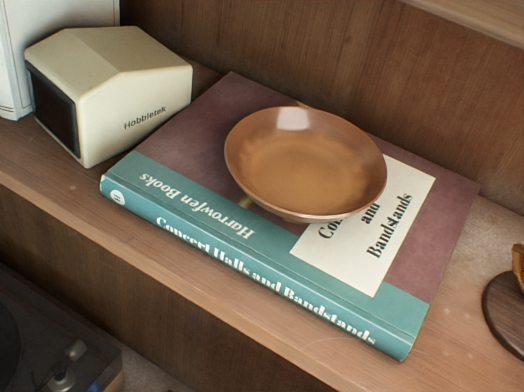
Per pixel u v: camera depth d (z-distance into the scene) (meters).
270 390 0.951
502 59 0.451
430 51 0.478
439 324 0.421
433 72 0.487
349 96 0.545
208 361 1.007
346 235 0.438
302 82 0.564
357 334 0.395
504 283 0.446
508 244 0.490
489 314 0.424
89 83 0.440
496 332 0.416
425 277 0.420
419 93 0.505
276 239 0.425
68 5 0.503
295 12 0.524
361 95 0.538
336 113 0.564
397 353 0.384
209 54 0.606
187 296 0.426
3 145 0.489
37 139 0.500
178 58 0.506
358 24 0.498
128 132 0.491
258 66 0.582
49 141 0.500
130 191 0.440
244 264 0.415
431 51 0.478
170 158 0.471
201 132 0.500
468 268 0.464
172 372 1.113
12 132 0.502
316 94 0.564
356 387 0.378
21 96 0.504
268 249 0.418
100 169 0.485
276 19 0.539
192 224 0.425
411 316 0.393
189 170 0.464
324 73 0.545
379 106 0.534
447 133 0.513
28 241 1.118
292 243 0.425
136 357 1.141
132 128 0.491
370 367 0.388
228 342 0.932
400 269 0.422
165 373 1.126
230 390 1.027
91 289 1.091
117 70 0.449
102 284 1.054
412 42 0.482
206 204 0.441
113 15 0.563
